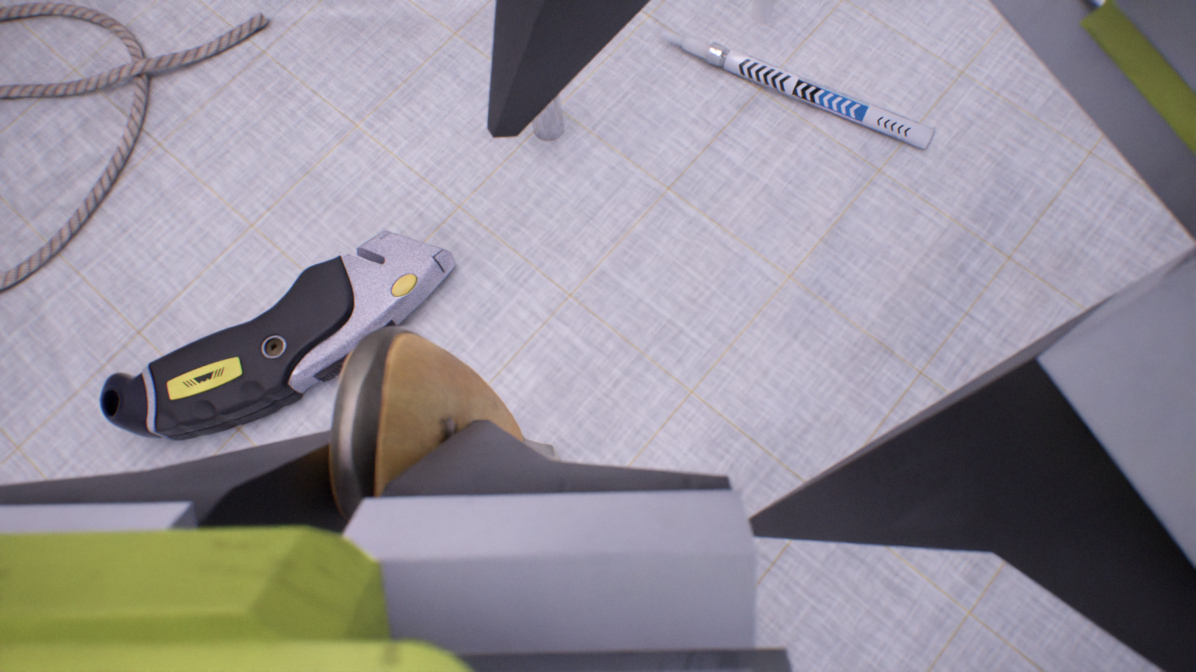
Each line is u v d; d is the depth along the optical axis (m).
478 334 0.388
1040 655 0.335
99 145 0.429
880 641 0.339
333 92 0.433
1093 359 0.081
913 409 0.368
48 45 0.451
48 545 0.054
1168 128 0.086
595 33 0.144
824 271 0.391
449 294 0.395
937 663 0.335
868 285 0.388
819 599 0.345
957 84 0.419
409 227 0.407
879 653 0.338
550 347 0.385
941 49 0.426
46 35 0.453
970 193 0.400
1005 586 0.344
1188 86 0.081
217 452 0.375
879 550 0.350
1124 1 0.075
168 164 0.424
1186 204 0.087
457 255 0.401
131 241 0.411
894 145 0.410
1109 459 0.085
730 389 0.375
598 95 0.426
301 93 0.434
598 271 0.395
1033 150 0.406
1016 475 0.092
